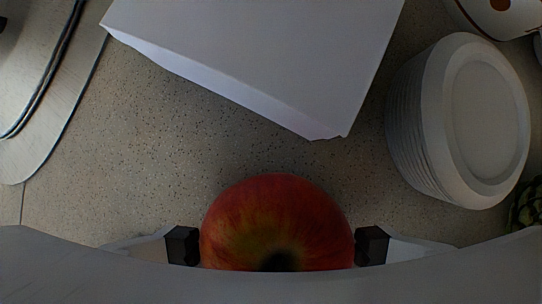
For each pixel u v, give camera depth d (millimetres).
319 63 61
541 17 56
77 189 134
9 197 140
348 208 126
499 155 81
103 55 129
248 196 78
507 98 79
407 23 120
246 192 81
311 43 61
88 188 133
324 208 77
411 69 98
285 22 61
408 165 107
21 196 138
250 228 70
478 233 122
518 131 80
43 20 113
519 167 77
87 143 132
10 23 108
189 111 128
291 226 71
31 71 117
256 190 80
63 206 135
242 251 68
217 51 62
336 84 61
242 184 88
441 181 85
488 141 81
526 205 87
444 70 78
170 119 128
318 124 65
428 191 107
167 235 77
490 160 81
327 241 71
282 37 61
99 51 125
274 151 126
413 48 120
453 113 82
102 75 129
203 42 62
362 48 60
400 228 125
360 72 60
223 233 71
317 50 61
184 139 128
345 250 73
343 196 126
